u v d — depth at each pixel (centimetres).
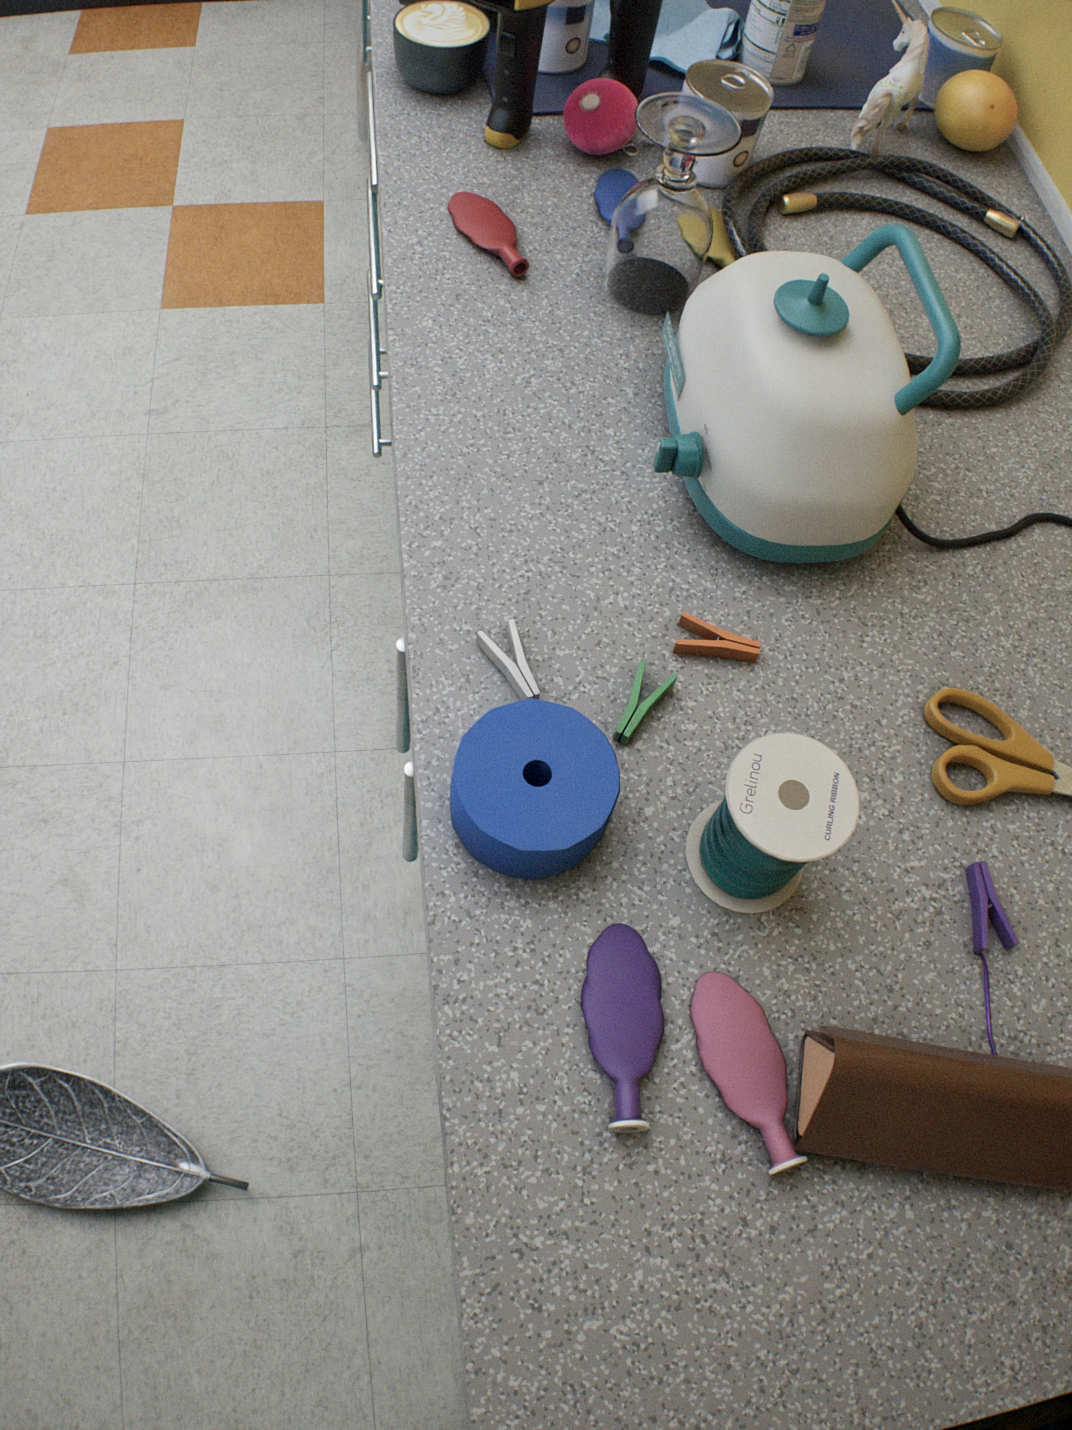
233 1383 122.5
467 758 60.4
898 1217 54.9
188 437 188.2
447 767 64.9
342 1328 127.0
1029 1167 54.0
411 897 154.2
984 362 83.8
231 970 147.0
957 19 97.9
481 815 58.9
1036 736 69.5
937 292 64.4
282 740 163.5
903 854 64.8
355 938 150.7
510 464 75.8
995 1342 51.9
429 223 86.8
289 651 170.5
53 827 153.8
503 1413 49.0
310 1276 129.6
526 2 76.2
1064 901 64.2
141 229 212.1
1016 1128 53.2
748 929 61.9
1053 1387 50.7
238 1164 135.3
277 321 202.7
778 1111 56.0
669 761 66.4
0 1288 124.4
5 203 213.6
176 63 240.5
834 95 101.1
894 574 74.5
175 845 154.4
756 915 62.3
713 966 60.7
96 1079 135.0
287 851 155.6
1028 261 92.6
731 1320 51.9
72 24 247.0
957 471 79.5
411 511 73.2
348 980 147.9
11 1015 140.9
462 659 68.3
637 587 72.0
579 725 61.9
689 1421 49.4
